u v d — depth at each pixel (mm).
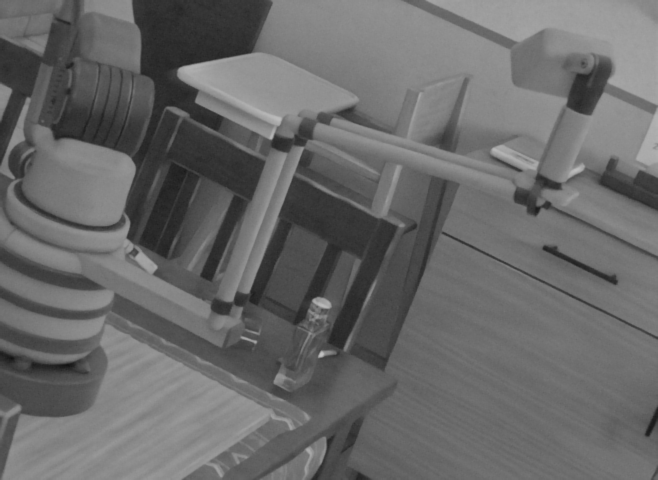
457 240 3788
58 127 2077
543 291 3729
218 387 2384
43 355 2132
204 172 2872
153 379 2337
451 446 3862
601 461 3741
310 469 2419
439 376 3846
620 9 3918
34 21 6358
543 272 3723
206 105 3797
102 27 2165
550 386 3757
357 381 2614
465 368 3821
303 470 2390
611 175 3891
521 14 4002
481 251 3777
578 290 3701
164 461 2146
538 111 4022
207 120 4246
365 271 2776
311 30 4194
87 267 2100
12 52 2938
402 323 4132
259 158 2838
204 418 2287
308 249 4286
